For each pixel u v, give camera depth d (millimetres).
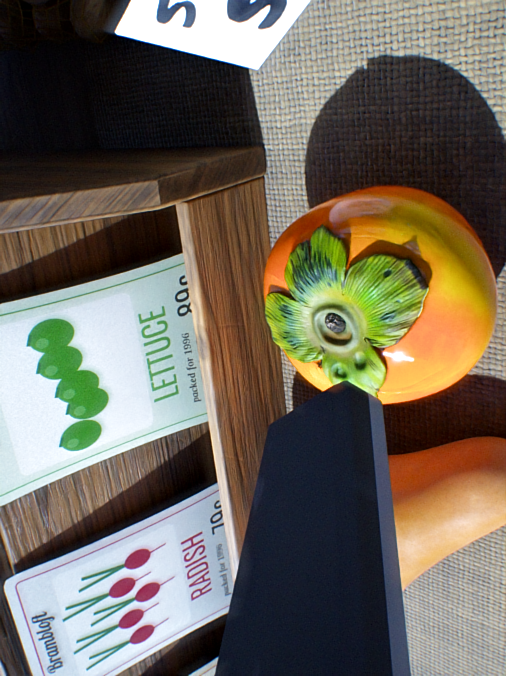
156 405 283
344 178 247
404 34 213
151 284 266
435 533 234
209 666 348
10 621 293
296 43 238
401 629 79
